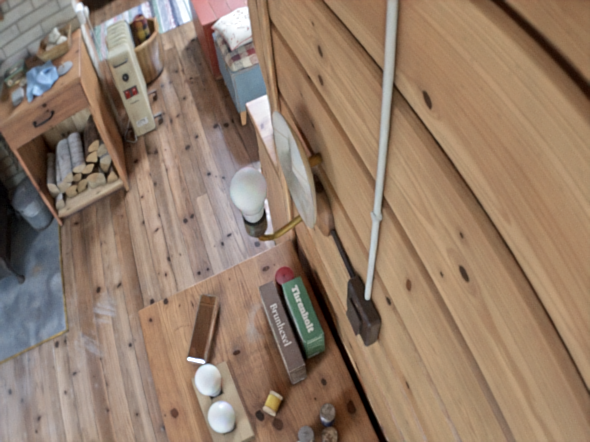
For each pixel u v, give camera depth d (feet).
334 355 3.303
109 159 7.397
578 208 0.681
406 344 1.909
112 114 8.113
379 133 1.478
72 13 6.295
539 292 0.874
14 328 6.547
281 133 2.349
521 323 0.977
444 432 1.743
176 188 7.748
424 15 0.964
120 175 7.504
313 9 1.643
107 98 7.811
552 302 0.834
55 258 7.219
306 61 1.966
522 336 0.986
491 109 0.855
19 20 5.823
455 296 1.306
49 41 6.062
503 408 1.173
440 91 1.027
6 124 5.549
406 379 2.065
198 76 9.317
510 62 0.740
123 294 6.757
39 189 6.788
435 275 1.406
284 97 2.609
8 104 5.725
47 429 5.642
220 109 8.677
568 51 0.581
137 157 8.250
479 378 1.306
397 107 1.287
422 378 1.831
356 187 1.904
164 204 7.593
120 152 7.949
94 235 7.404
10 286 6.996
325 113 1.970
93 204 7.771
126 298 6.715
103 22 11.319
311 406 3.120
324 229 2.502
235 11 7.699
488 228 1.040
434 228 1.310
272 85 2.642
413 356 1.864
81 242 7.353
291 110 2.553
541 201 0.787
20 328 6.542
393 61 1.172
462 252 1.183
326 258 2.971
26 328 6.536
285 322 3.188
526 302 0.940
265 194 2.187
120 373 6.085
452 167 1.136
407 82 1.171
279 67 2.478
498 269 1.022
